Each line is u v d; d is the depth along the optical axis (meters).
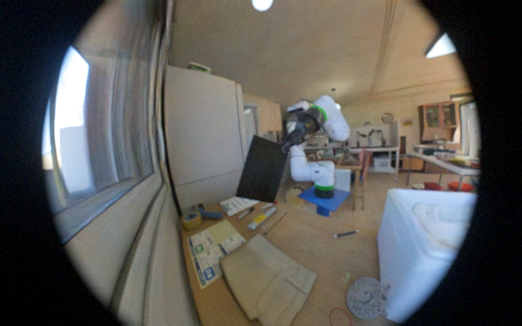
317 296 0.159
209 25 0.613
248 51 0.993
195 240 0.375
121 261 0.068
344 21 0.579
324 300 0.146
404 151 1.949
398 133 1.538
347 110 3.127
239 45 0.893
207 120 0.775
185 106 0.656
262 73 1.444
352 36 0.715
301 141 0.343
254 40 0.852
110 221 0.079
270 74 1.484
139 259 0.090
